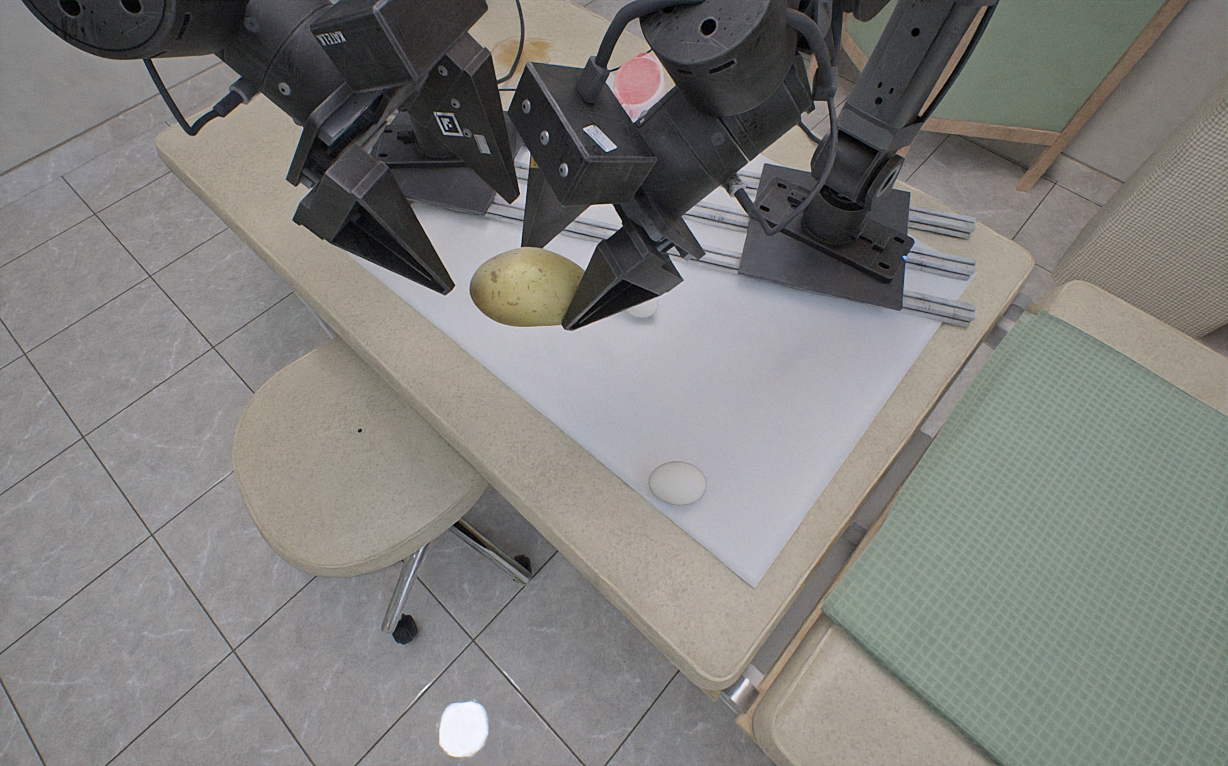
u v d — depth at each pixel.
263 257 0.769
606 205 0.777
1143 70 1.454
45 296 1.560
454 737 1.081
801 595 0.865
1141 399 0.614
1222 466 0.578
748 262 0.698
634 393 0.645
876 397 0.642
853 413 0.633
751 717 0.564
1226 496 0.564
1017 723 0.480
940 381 0.659
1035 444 0.591
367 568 0.755
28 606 1.192
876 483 0.614
